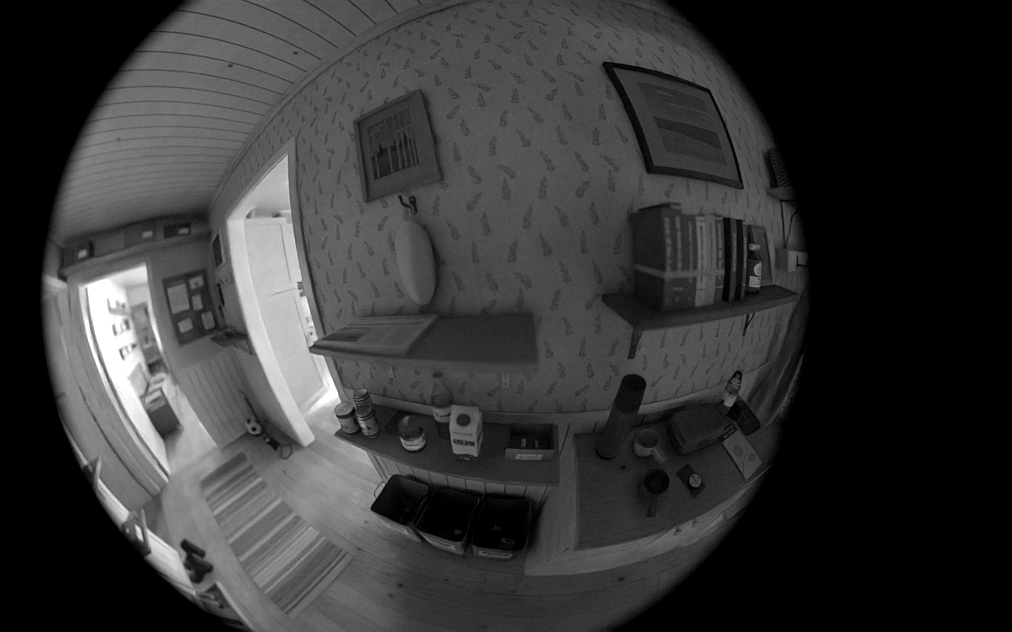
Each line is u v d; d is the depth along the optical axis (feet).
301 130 2.055
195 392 3.883
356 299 2.302
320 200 2.178
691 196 0.707
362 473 4.091
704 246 0.530
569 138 1.105
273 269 5.781
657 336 1.140
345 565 1.620
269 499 2.816
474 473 1.440
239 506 2.253
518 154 1.315
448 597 1.025
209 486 2.385
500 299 1.684
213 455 3.625
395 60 1.353
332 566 1.532
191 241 4.153
